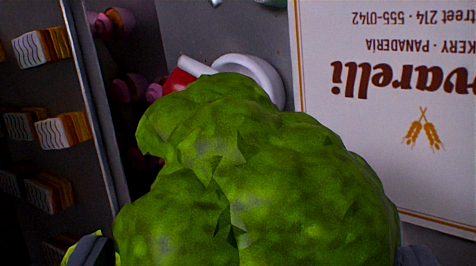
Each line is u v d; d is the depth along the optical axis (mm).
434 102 315
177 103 197
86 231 858
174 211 157
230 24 562
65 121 704
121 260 163
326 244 161
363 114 353
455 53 297
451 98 307
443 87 308
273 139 181
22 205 1016
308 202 163
